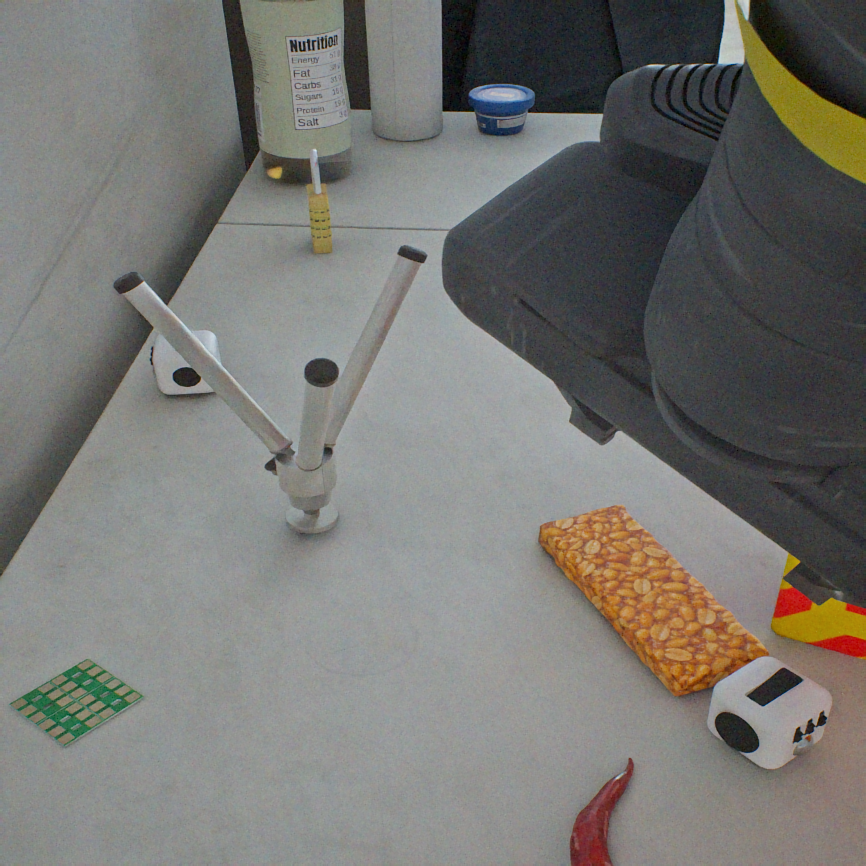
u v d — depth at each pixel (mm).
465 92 1315
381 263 845
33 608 556
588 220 318
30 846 452
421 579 569
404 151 1017
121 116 808
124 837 454
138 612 553
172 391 695
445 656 528
